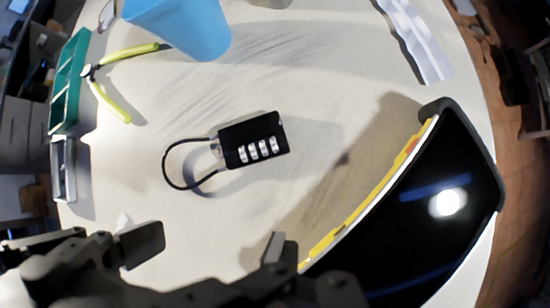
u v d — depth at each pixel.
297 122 0.170
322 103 0.167
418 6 0.151
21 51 0.540
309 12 0.172
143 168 0.194
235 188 0.176
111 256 0.069
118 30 0.218
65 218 0.229
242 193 0.175
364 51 0.162
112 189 0.203
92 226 0.211
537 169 0.592
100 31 0.219
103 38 0.225
